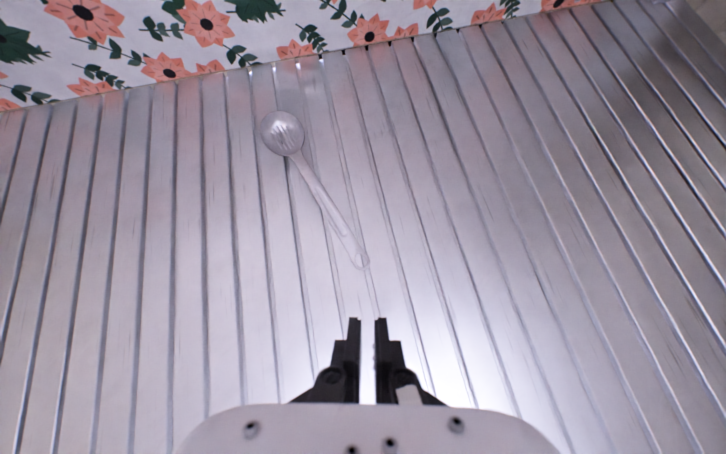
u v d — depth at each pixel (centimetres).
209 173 51.0
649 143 50.1
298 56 59.6
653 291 42.0
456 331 40.7
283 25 53.1
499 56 58.1
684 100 52.9
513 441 6.8
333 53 60.0
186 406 38.7
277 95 58.2
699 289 41.6
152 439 37.5
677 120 51.6
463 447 6.6
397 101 55.1
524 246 45.8
